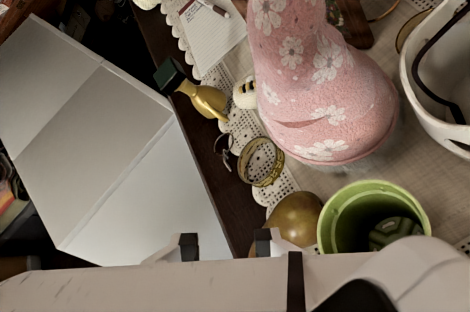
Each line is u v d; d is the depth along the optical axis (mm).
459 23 327
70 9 1897
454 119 367
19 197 1905
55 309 145
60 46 1177
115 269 170
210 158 580
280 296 145
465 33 338
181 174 806
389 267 58
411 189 387
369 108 341
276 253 202
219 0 680
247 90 508
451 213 359
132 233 790
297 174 474
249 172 522
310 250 433
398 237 376
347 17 436
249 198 510
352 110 327
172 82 504
